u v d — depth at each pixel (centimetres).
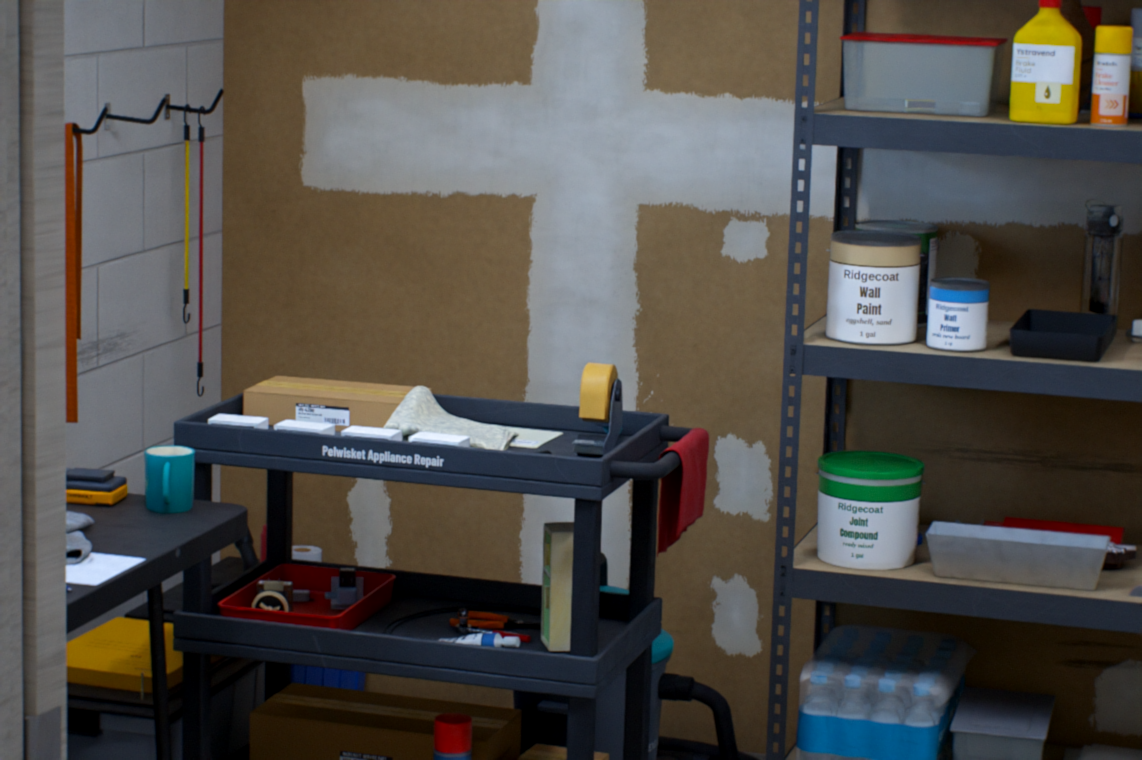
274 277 577.4
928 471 543.9
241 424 462.8
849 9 532.2
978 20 526.7
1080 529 523.4
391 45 561.5
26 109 210.3
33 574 216.7
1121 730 541.3
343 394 480.7
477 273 564.2
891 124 487.6
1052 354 489.7
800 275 496.6
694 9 542.2
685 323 553.3
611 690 511.3
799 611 556.3
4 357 206.5
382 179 566.8
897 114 494.6
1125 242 525.6
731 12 540.2
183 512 441.3
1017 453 538.2
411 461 449.0
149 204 543.5
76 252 503.4
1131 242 525.2
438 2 557.1
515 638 463.0
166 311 555.3
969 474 541.6
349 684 564.7
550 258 559.2
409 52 560.6
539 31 552.0
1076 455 535.0
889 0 530.9
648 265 553.5
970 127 483.7
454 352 568.5
